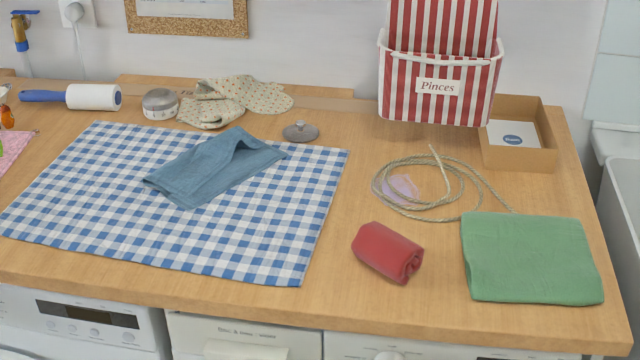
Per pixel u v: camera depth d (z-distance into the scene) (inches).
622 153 48.01
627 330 30.83
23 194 39.74
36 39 54.60
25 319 38.52
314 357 36.06
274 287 33.50
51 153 44.24
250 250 35.71
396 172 42.62
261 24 50.99
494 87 40.85
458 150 45.02
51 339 39.47
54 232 36.69
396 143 45.71
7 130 46.98
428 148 45.19
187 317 35.82
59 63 55.66
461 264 35.10
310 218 38.03
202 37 52.35
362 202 39.81
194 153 43.40
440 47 43.43
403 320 31.63
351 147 45.19
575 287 32.35
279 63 52.69
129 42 53.53
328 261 35.25
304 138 45.62
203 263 34.73
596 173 53.96
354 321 31.92
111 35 53.39
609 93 49.39
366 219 38.40
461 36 42.81
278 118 48.57
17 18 52.46
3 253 35.20
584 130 51.90
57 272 34.04
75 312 37.15
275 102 50.42
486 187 41.28
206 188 40.52
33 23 53.74
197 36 52.36
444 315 31.91
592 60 48.47
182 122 47.99
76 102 48.49
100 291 33.62
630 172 47.99
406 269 32.98
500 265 34.23
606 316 31.68
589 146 52.64
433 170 42.87
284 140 45.90
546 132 45.05
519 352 33.63
